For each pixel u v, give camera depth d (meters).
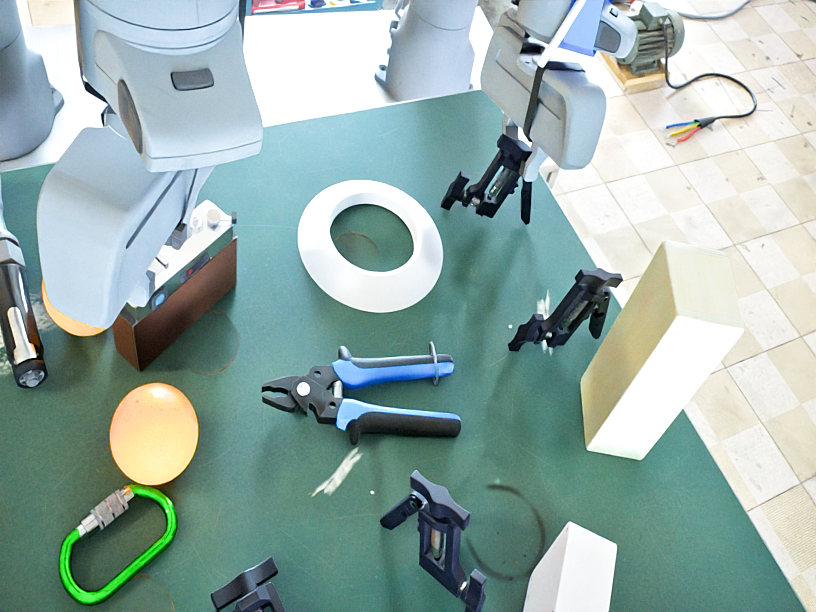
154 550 0.646
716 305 0.654
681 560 0.753
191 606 0.637
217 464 0.710
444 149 1.013
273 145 0.952
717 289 0.664
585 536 0.620
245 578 0.638
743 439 1.880
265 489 0.706
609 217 2.224
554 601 0.591
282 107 1.224
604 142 2.411
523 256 0.935
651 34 2.555
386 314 0.844
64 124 1.110
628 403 0.733
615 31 0.769
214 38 0.398
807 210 2.431
